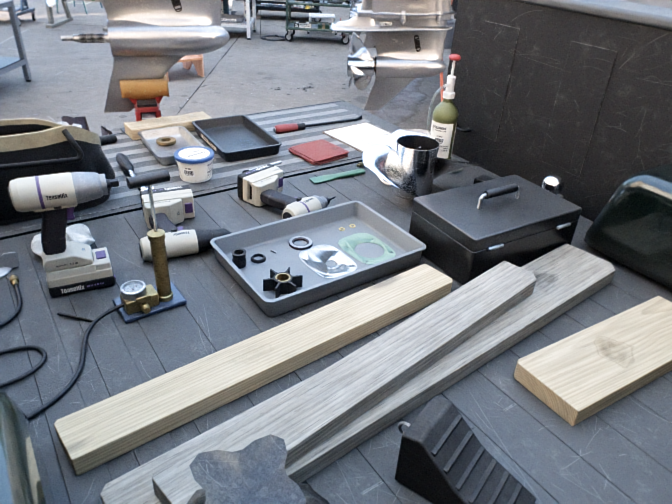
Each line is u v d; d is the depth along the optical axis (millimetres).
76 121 3822
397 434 911
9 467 552
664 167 1317
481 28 1756
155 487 735
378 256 1368
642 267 1333
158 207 1397
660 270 1293
